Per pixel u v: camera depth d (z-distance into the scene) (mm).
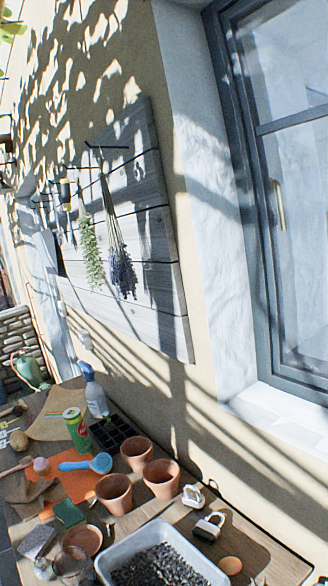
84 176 885
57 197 1183
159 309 721
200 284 609
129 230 736
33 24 1036
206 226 592
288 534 567
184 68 520
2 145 2457
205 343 645
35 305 2852
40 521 746
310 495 484
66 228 1179
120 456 1017
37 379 3163
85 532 698
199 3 492
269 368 694
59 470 965
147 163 592
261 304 664
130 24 523
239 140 576
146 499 809
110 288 946
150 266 699
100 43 640
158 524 646
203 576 536
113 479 813
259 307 671
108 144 705
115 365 1202
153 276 701
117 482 812
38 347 3520
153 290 719
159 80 515
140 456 877
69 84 862
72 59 797
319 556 493
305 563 516
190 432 825
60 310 1672
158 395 932
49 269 1450
